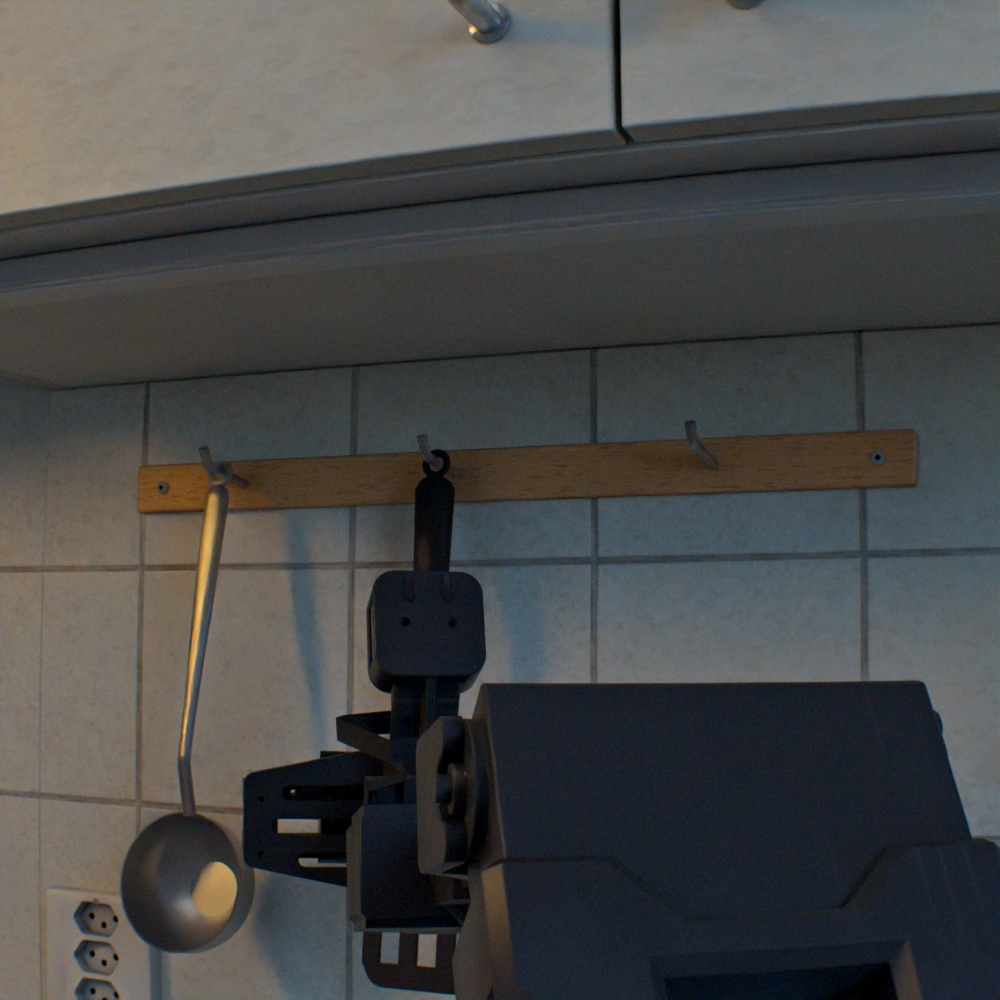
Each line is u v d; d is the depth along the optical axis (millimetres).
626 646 848
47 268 661
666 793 270
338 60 558
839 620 806
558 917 246
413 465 899
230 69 576
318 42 563
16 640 1004
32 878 980
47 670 991
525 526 878
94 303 764
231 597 944
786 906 258
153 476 966
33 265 664
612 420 865
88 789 970
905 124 498
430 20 546
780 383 832
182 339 853
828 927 252
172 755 949
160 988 934
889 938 252
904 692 294
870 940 251
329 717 911
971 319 783
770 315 785
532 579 873
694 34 508
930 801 277
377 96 550
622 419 863
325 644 917
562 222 574
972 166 517
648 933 247
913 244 643
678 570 842
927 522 794
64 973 950
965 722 775
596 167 551
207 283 663
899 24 481
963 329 797
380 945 835
